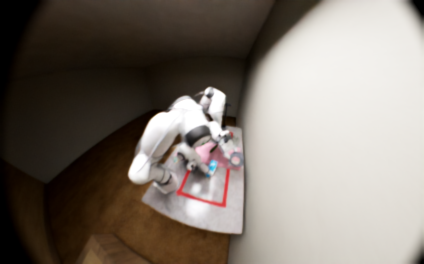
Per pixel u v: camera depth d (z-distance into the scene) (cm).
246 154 96.8
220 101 57.4
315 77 14.5
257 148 66.5
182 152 49.1
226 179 61.6
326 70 10.0
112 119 156.3
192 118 23.3
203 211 39.8
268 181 38.6
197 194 48.6
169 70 240.1
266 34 46.8
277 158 36.2
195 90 295.9
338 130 9.4
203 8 32.0
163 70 238.1
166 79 265.2
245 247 28.5
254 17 39.5
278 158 35.4
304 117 21.6
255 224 32.8
